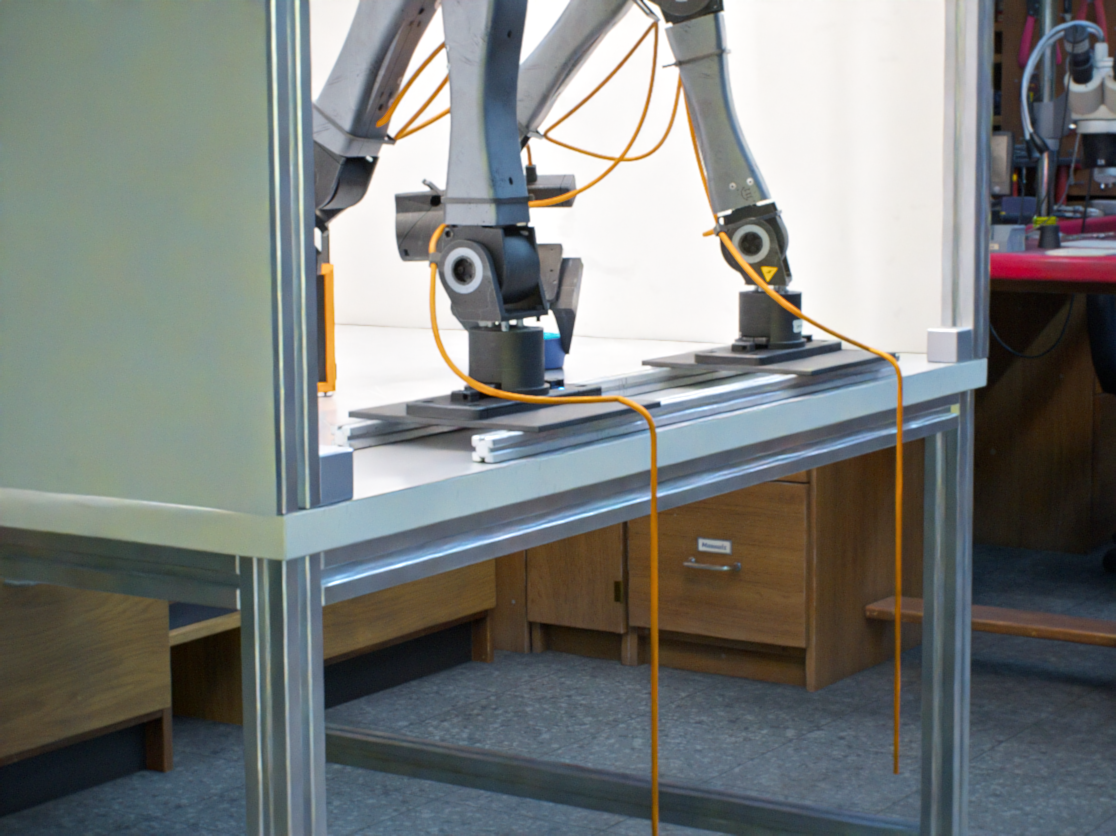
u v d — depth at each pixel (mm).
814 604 4184
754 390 2154
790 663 4258
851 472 4273
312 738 1630
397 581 1702
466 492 1751
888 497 4411
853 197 2661
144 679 3628
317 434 1597
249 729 1625
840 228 2671
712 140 2303
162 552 1651
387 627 4142
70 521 1683
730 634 4266
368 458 1836
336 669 4121
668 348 2712
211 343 1583
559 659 4477
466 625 4445
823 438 2277
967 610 2608
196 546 1619
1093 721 3986
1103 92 4261
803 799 3540
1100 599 4998
